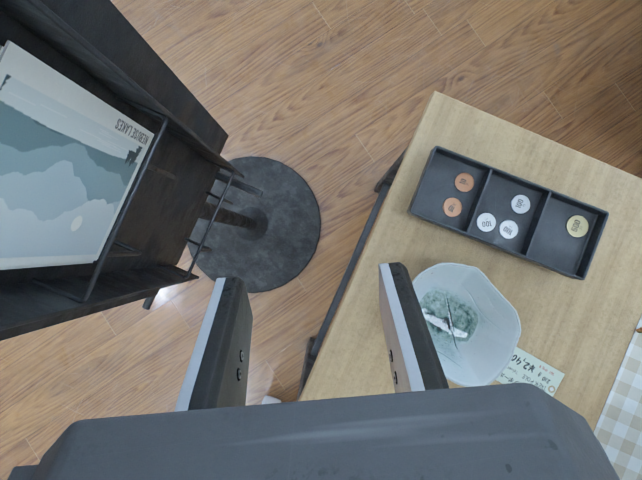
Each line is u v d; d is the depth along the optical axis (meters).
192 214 0.511
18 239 0.230
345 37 1.323
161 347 1.290
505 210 0.541
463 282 0.532
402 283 0.135
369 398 0.086
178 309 1.294
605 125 1.305
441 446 0.077
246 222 1.113
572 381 0.569
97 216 0.296
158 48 1.327
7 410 1.286
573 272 0.537
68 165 0.244
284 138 1.312
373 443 0.079
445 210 0.540
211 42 1.326
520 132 0.583
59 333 1.294
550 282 0.575
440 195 0.543
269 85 1.319
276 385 1.282
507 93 1.312
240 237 1.273
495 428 0.079
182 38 1.327
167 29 1.329
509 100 1.311
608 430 0.565
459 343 0.551
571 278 0.538
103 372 1.288
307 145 1.311
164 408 1.283
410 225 0.579
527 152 0.582
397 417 0.082
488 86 1.313
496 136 0.583
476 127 0.584
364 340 0.574
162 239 0.453
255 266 1.278
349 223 1.300
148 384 1.286
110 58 0.254
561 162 0.581
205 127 0.439
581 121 1.306
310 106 1.315
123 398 1.285
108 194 0.297
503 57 1.316
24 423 1.284
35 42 0.198
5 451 1.282
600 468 0.080
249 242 1.273
